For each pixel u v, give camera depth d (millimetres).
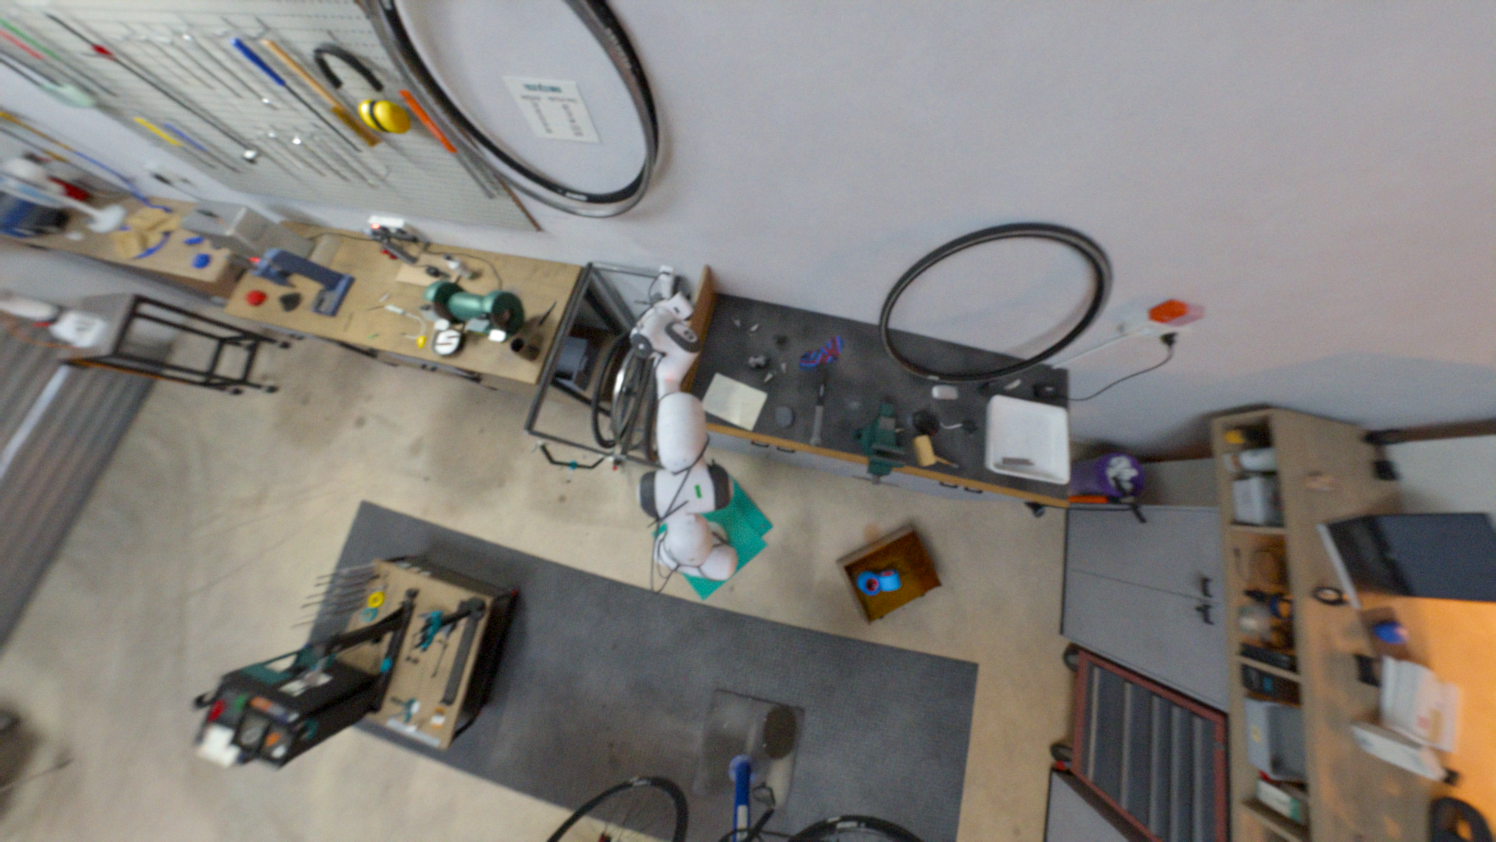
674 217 1099
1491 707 1698
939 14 497
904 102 631
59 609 1968
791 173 850
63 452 2039
